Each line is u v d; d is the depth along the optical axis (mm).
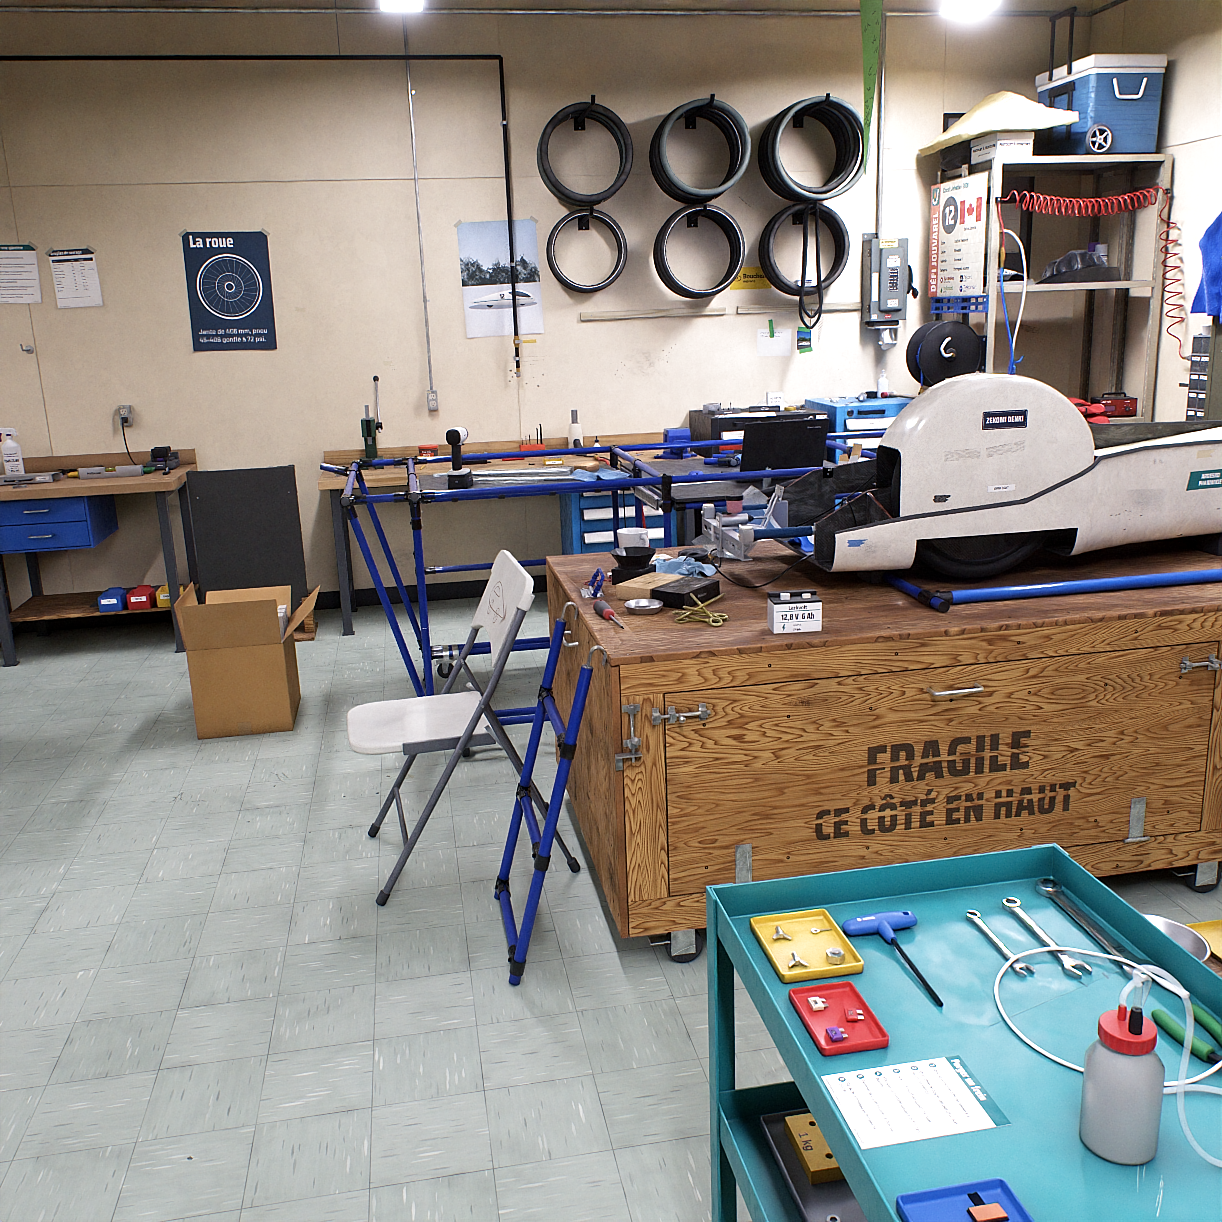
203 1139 2261
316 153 5831
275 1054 2515
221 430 6072
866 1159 1037
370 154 5877
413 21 5765
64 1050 2557
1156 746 2837
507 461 6071
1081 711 2774
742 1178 1395
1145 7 5911
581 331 6281
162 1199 2109
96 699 4983
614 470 4835
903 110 6303
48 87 5551
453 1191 2101
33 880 3357
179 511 6133
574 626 3071
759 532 2974
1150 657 2772
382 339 6106
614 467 5024
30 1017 2685
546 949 2889
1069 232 6640
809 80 6176
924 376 5825
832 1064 1168
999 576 3130
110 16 5525
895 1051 1184
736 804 2669
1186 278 5771
